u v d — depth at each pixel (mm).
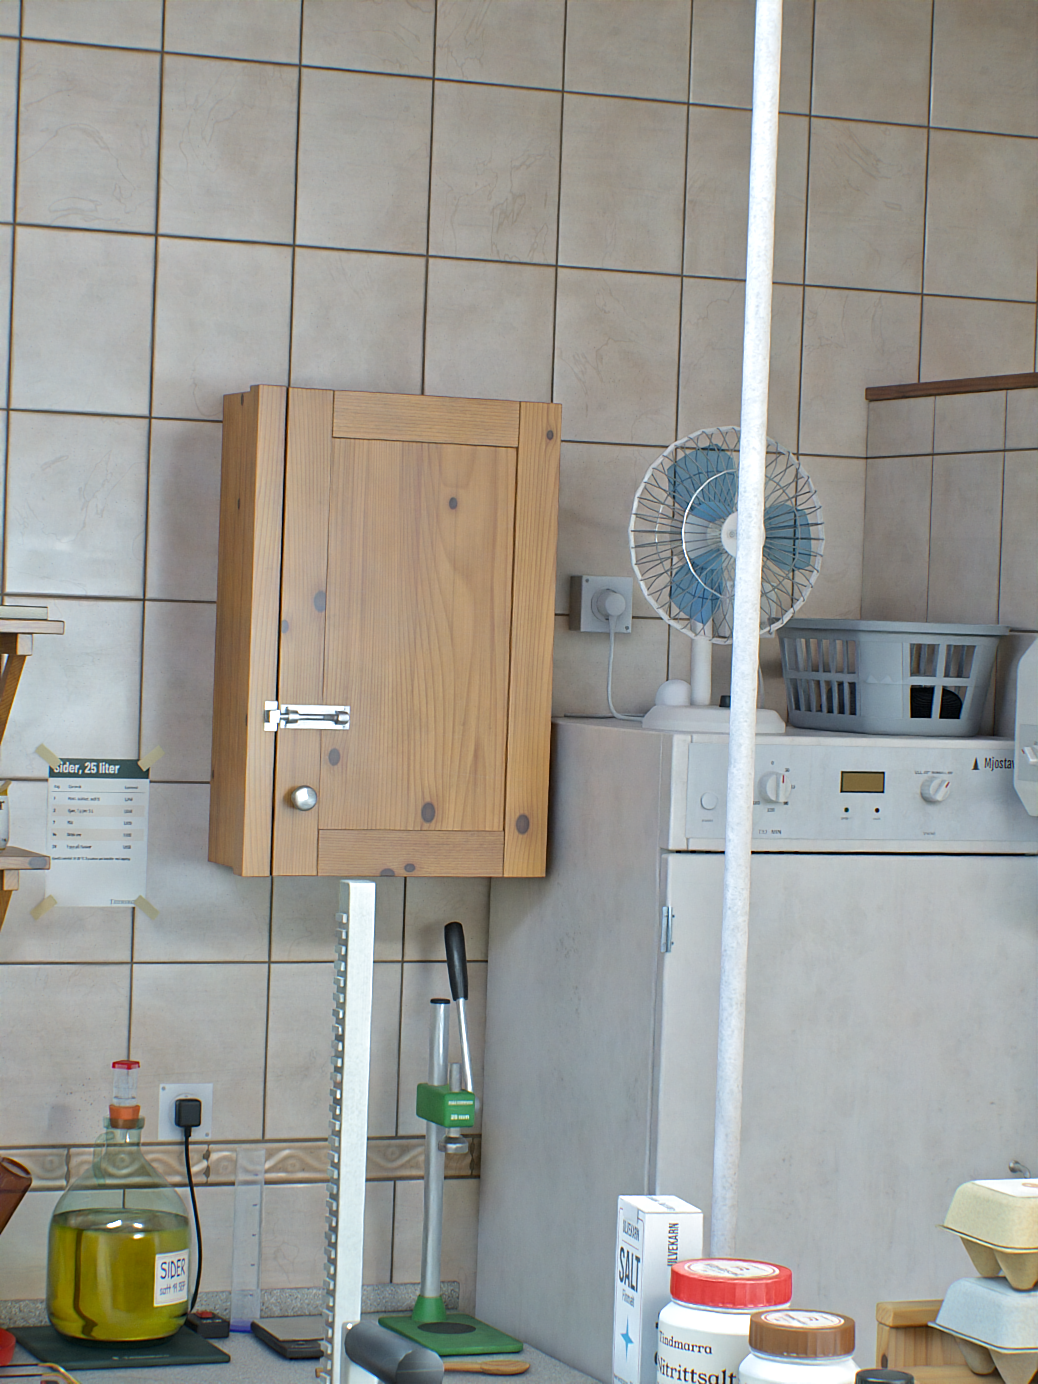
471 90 5279
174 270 5111
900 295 5569
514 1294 5199
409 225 5248
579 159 5350
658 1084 4771
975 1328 2609
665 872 4768
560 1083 5067
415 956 5289
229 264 5142
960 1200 2651
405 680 4975
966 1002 4944
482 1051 5336
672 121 5408
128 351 5088
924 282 5586
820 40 5500
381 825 4968
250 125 5148
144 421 5101
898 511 5454
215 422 5144
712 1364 2621
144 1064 5132
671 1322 2644
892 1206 4909
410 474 4968
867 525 5543
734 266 5456
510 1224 5218
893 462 5473
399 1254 5294
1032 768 4862
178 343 5117
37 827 5059
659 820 4792
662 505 4971
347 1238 2022
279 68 5162
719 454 4915
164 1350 4890
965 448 5273
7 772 5039
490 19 5287
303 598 4906
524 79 5312
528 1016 5177
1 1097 5051
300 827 4915
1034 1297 2595
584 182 5354
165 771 5130
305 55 5177
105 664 5090
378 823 4967
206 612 5146
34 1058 5068
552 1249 5078
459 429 4988
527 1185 5165
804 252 5504
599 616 5337
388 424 4946
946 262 5599
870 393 5532
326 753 4933
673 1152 4776
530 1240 5150
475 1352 4987
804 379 5509
